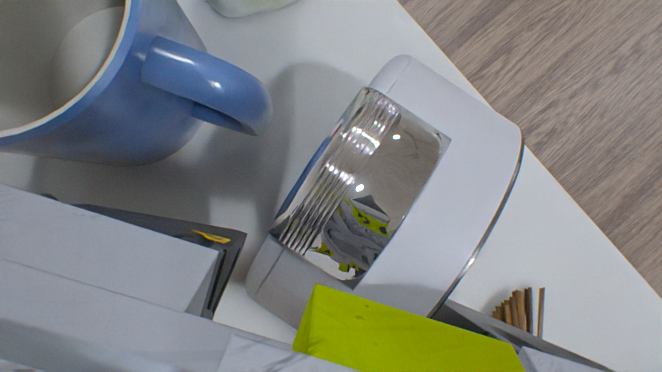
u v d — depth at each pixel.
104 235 0.075
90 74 0.211
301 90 0.219
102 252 0.071
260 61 0.220
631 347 0.215
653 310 0.216
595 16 0.981
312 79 0.219
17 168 0.216
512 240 0.217
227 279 0.130
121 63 0.122
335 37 0.221
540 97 0.971
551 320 0.215
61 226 0.073
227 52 0.220
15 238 0.067
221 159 0.217
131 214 0.104
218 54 0.220
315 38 0.220
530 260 0.217
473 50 0.975
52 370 0.054
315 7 0.221
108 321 0.056
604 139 0.969
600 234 0.219
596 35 0.979
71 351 0.053
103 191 0.216
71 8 0.202
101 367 0.053
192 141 0.217
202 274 0.074
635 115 0.972
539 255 0.217
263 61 0.220
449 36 0.976
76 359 0.053
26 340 0.053
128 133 0.156
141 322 0.058
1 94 0.177
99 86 0.121
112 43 0.212
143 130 0.163
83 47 0.212
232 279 0.215
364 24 0.221
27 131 0.120
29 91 0.196
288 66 0.220
